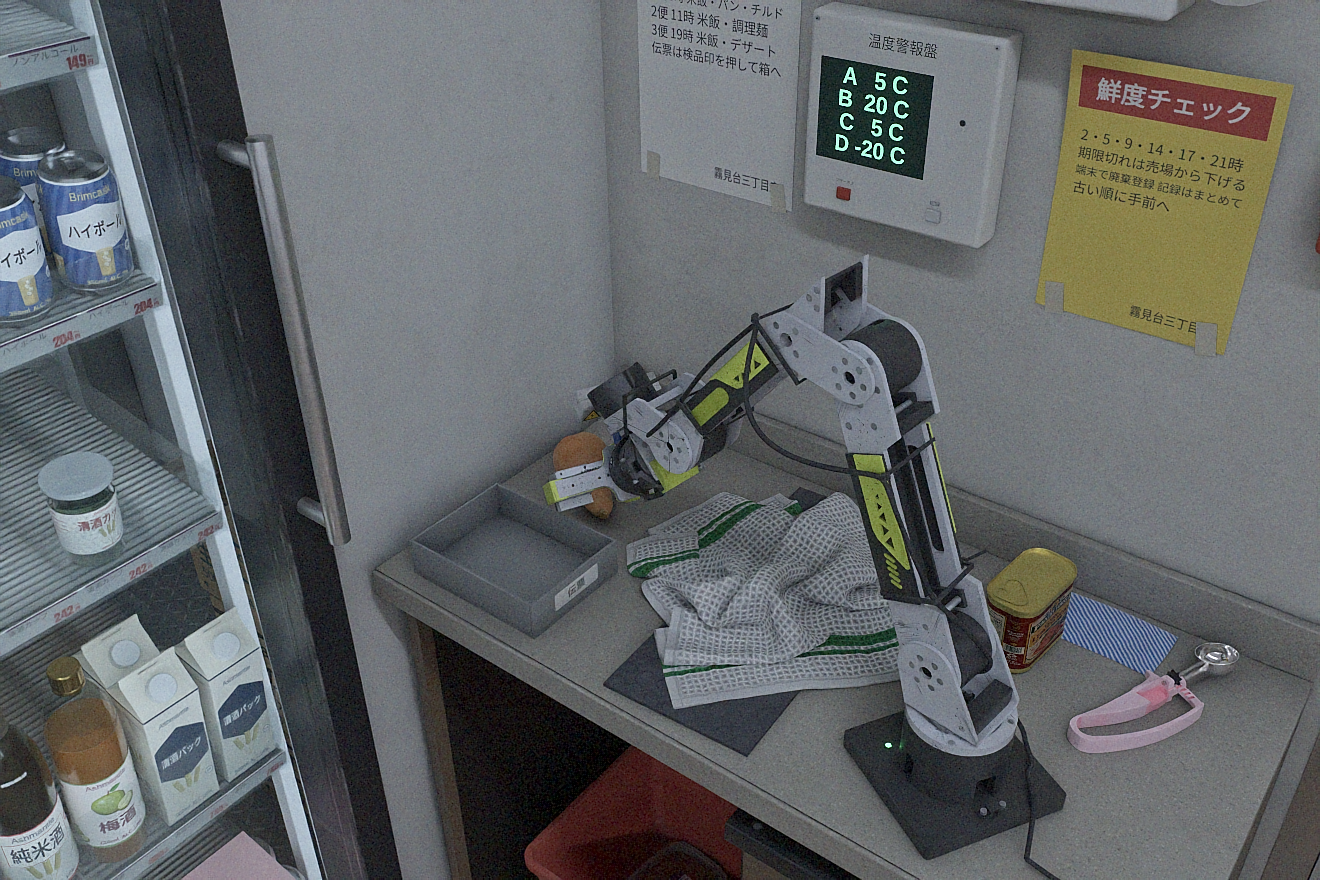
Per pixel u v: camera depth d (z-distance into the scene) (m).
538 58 1.305
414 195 1.227
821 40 1.159
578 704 1.185
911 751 1.034
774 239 1.351
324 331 1.191
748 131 1.306
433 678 1.454
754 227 1.361
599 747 1.843
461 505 1.449
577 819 1.712
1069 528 1.280
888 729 1.103
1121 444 1.198
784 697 1.155
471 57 1.228
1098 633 1.229
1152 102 1.025
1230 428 1.121
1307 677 1.168
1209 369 1.108
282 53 1.051
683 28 1.299
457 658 1.478
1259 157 0.997
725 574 1.277
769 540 1.331
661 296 1.500
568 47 1.337
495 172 1.310
